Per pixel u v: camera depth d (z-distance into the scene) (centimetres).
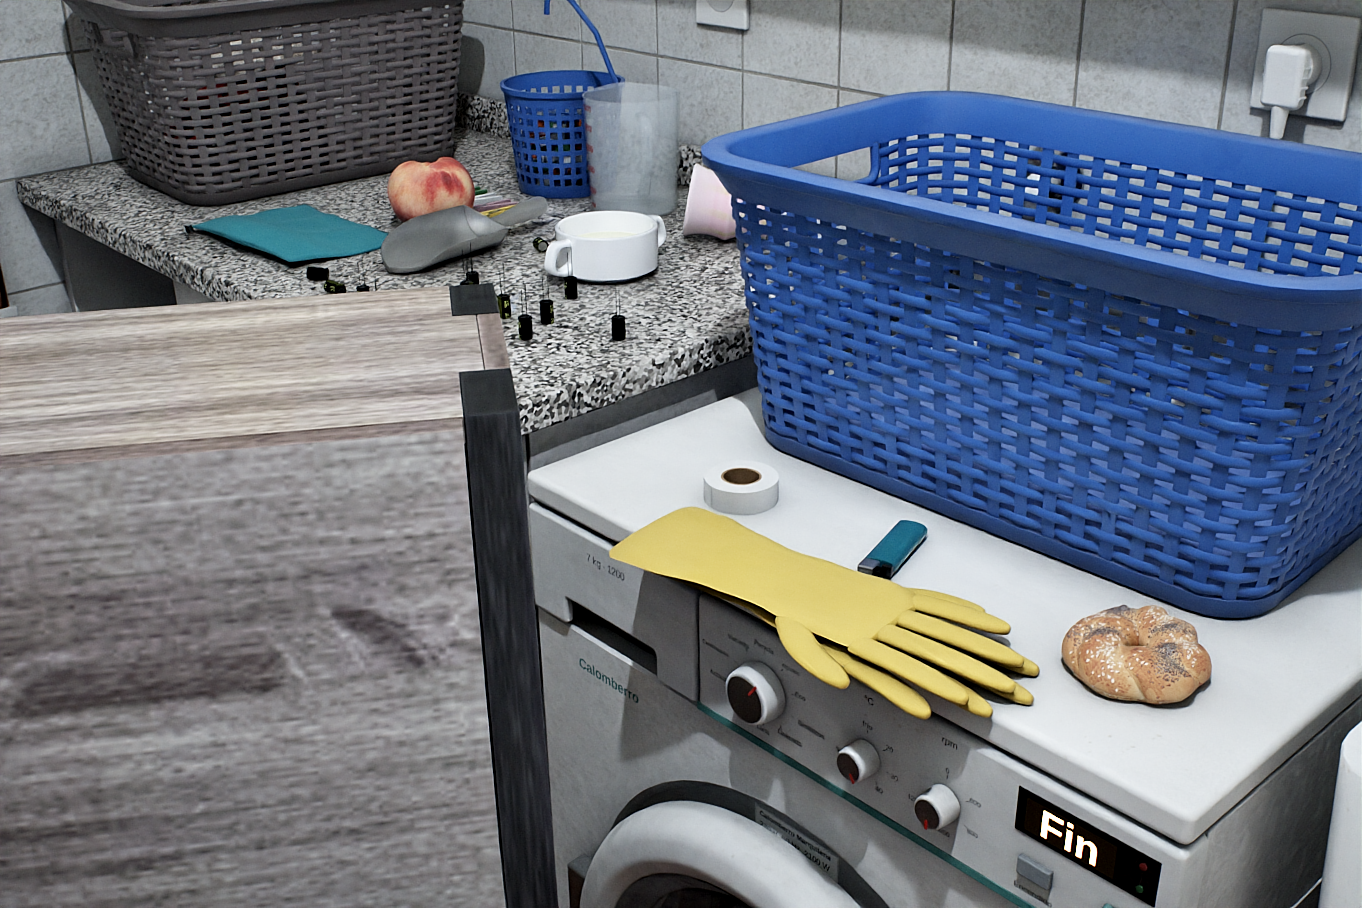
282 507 76.1
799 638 91.7
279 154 177.7
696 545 103.0
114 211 174.4
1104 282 90.3
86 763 77.1
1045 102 126.7
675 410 132.8
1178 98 129.9
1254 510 91.1
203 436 76.4
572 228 150.9
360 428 77.3
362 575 77.6
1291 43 120.1
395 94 184.7
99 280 199.9
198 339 89.8
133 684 76.7
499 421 78.7
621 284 146.0
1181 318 88.0
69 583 75.0
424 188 159.3
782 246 110.5
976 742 88.8
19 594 74.7
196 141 170.8
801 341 113.5
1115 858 82.6
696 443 122.9
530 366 125.9
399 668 79.0
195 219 170.5
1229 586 94.5
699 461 119.7
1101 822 82.7
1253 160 112.9
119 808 77.9
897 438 121.8
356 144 184.1
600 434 127.3
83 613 75.5
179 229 166.8
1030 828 87.0
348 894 81.1
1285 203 111.9
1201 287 84.6
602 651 118.5
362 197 178.4
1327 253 123.9
